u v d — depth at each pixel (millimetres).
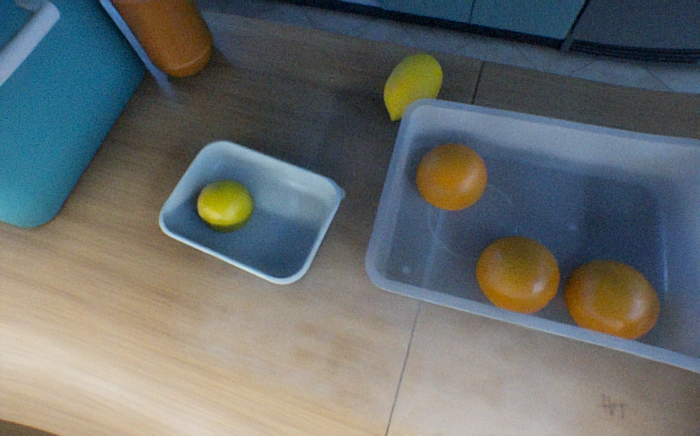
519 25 1526
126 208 461
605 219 408
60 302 423
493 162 444
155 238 443
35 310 422
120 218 457
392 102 446
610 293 342
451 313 384
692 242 392
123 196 468
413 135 467
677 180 417
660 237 396
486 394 355
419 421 351
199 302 410
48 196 447
